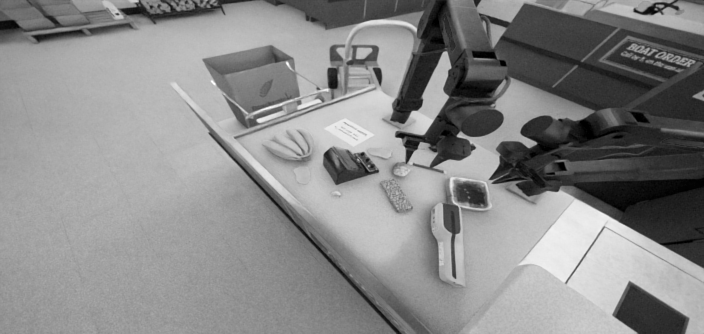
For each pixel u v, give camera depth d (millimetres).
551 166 566
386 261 520
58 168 1542
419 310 462
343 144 750
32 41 2535
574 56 2231
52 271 1152
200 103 2079
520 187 659
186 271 1192
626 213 1476
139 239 1280
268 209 1448
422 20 511
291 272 1221
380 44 3146
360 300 1158
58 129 1766
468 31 389
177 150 1709
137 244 1262
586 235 595
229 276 1190
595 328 289
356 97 926
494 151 1924
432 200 633
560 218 623
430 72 608
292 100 790
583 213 638
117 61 2440
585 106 2455
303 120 814
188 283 1157
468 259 535
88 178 1507
